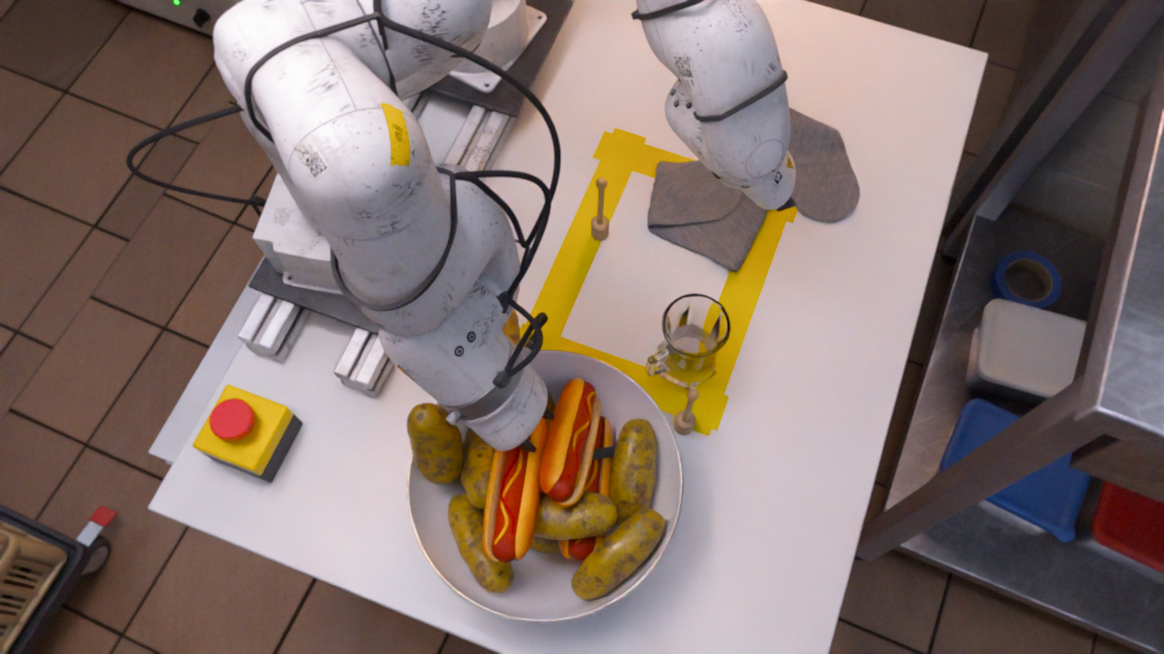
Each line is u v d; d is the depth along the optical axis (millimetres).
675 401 947
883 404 947
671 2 696
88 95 1986
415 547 889
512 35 1020
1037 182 1625
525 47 1064
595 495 805
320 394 949
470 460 836
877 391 953
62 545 1487
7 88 1992
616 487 836
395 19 533
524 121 1082
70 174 1908
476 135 1035
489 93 1042
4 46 2037
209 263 1828
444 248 576
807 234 1025
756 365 963
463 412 726
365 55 534
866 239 1022
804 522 899
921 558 1439
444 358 678
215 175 1909
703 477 916
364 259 547
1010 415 1411
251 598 1577
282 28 510
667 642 855
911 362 1753
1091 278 1609
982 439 1399
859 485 914
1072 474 1379
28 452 1676
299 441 929
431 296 595
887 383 956
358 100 489
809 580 878
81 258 1831
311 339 973
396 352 683
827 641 856
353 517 900
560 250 1015
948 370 1541
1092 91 1315
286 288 945
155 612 1567
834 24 1141
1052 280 1579
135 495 1646
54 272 1820
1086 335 994
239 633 1555
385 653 1543
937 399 1521
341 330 977
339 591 1583
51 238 1849
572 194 1044
